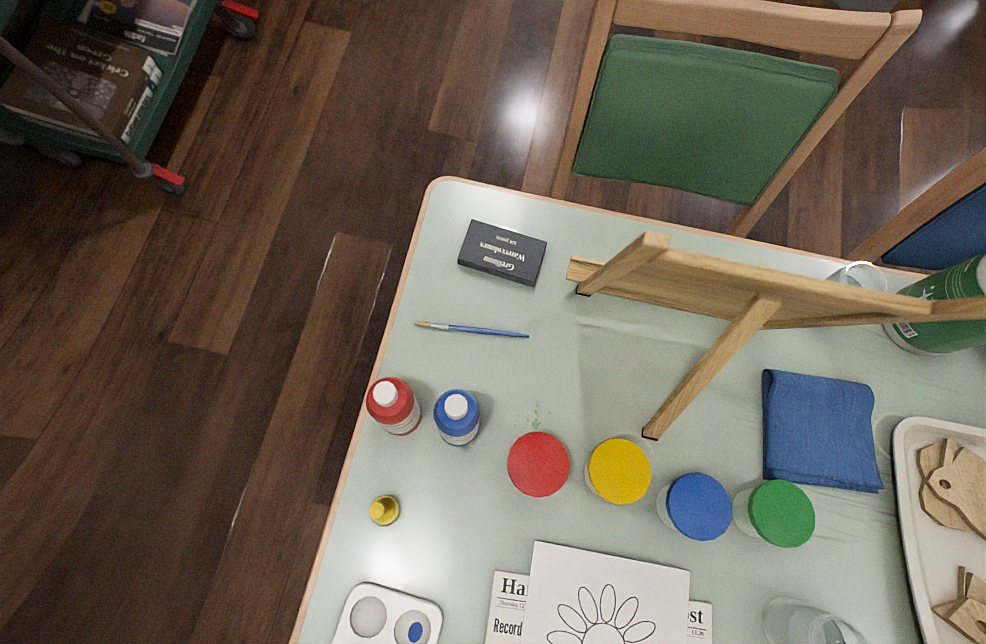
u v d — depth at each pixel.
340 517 0.710
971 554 0.741
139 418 1.453
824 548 0.733
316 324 1.561
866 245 1.056
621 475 0.673
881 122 1.902
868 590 0.721
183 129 1.739
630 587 0.695
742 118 0.916
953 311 0.447
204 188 1.678
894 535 0.745
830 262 0.872
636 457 0.682
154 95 1.575
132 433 1.440
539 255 0.826
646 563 0.705
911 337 0.802
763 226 1.750
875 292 0.467
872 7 1.981
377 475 0.729
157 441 1.437
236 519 1.388
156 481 1.406
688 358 0.807
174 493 1.399
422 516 0.716
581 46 1.941
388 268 1.630
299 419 1.474
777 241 1.735
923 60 1.981
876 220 1.779
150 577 1.339
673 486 0.673
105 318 1.532
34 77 1.241
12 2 1.213
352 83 1.834
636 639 0.677
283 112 1.781
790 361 0.815
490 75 1.878
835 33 0.799
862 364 0.820
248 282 1.590
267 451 1.444
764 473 0.758
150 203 1.651
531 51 1.921
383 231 1.668
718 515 0.665
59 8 1.620
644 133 0.971
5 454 1.415
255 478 1.421
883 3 1.957
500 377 0.781
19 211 1.617
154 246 1.608
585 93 0.927
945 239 0.983
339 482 0.725
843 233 1.758
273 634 1.313
